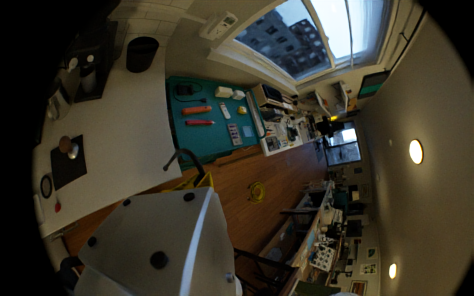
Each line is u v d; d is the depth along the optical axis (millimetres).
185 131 537
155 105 309
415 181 972
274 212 2239
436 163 466
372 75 931
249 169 1928
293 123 1551
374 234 3524
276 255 1718
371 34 335
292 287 744
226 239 74
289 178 2860
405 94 742
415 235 799
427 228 544
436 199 458
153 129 308
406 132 1054
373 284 1762
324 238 1655
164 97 334
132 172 248
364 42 457
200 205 51
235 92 780
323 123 3240
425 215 644
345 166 6076
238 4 216
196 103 593
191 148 556
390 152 1974
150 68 270
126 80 204
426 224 584
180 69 507
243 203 1730
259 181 2060
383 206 2977
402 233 1284
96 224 385
